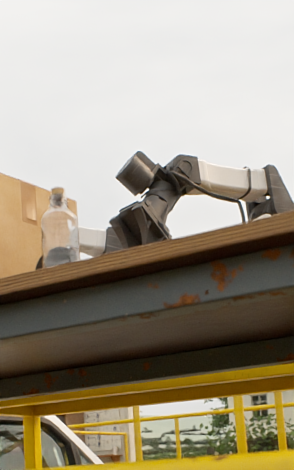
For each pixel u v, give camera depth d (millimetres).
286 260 553
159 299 603
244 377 1121
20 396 1198
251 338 984
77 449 4133
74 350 983
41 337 684
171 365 1066
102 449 9092
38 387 1179
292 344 980
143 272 608
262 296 573
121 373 1106
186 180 1201
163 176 1218
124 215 1148
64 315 648
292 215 525
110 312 625
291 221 525
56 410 1564
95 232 1517
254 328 909
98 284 636
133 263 586
